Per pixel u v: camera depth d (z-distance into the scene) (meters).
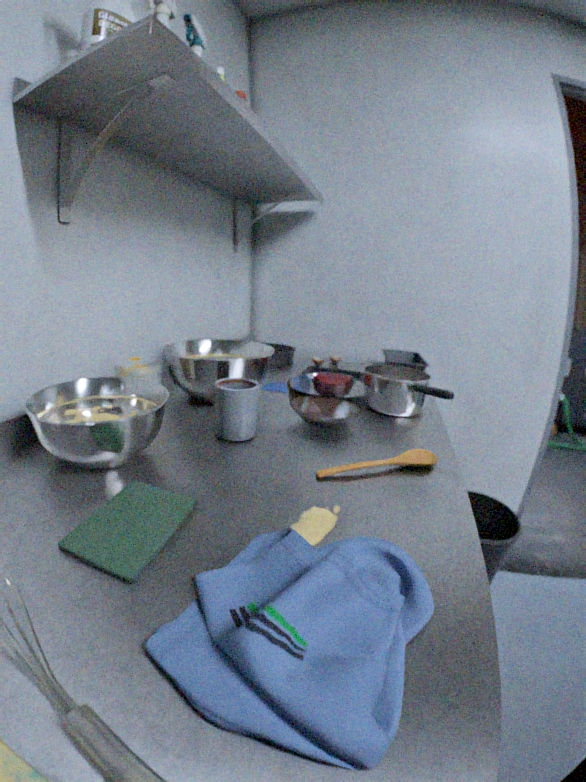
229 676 0.184
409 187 0.993
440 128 0.876
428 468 0.472
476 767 0.088
